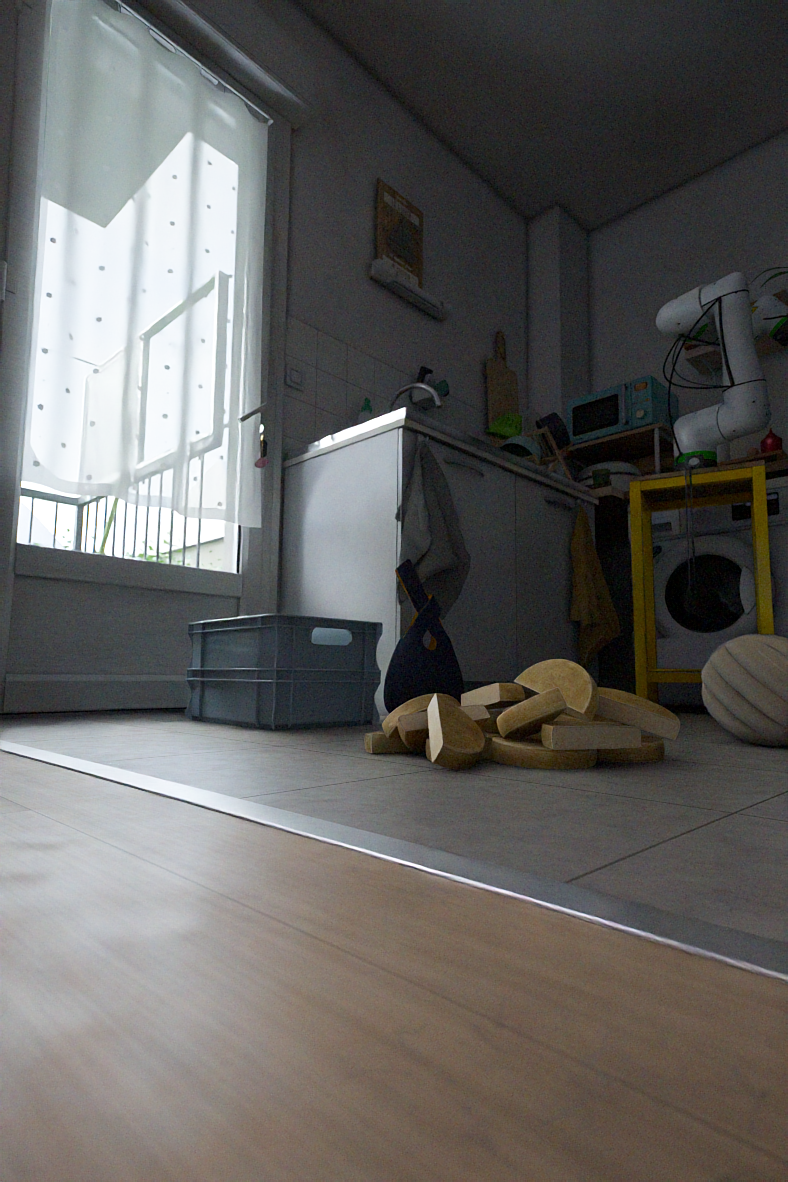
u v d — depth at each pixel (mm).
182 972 249
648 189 3431
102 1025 213
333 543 2070
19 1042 204
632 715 923
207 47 2166
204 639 1546
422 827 486
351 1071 189
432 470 1948
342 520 2049
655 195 3472
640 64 2758
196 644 1574
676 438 2312
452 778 721
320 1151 158
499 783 692
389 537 1892
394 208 2811
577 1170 154
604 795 633
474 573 2099
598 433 3172
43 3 1810
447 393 2802
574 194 3464
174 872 372
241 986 238
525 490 2358
